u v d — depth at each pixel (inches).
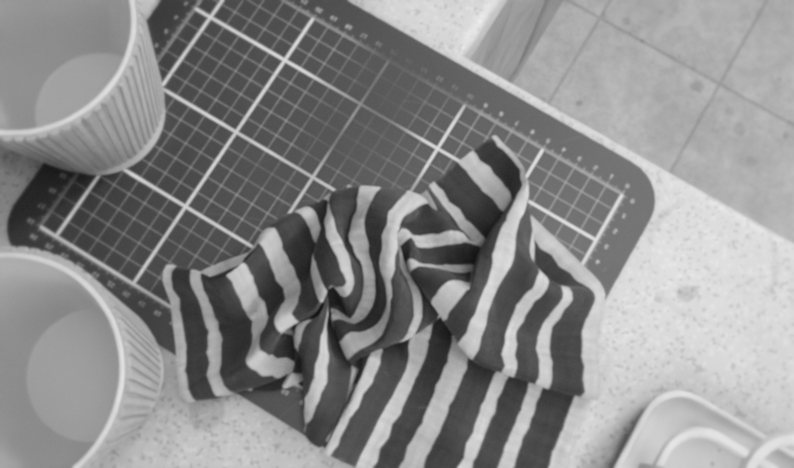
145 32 15.04
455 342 17.84
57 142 14.91
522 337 17.68
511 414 17.69
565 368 17.55
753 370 18.13
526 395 17.78
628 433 17.83
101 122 14.97
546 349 17.74
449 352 17.75
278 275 17.77
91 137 15.30
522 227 17.48
